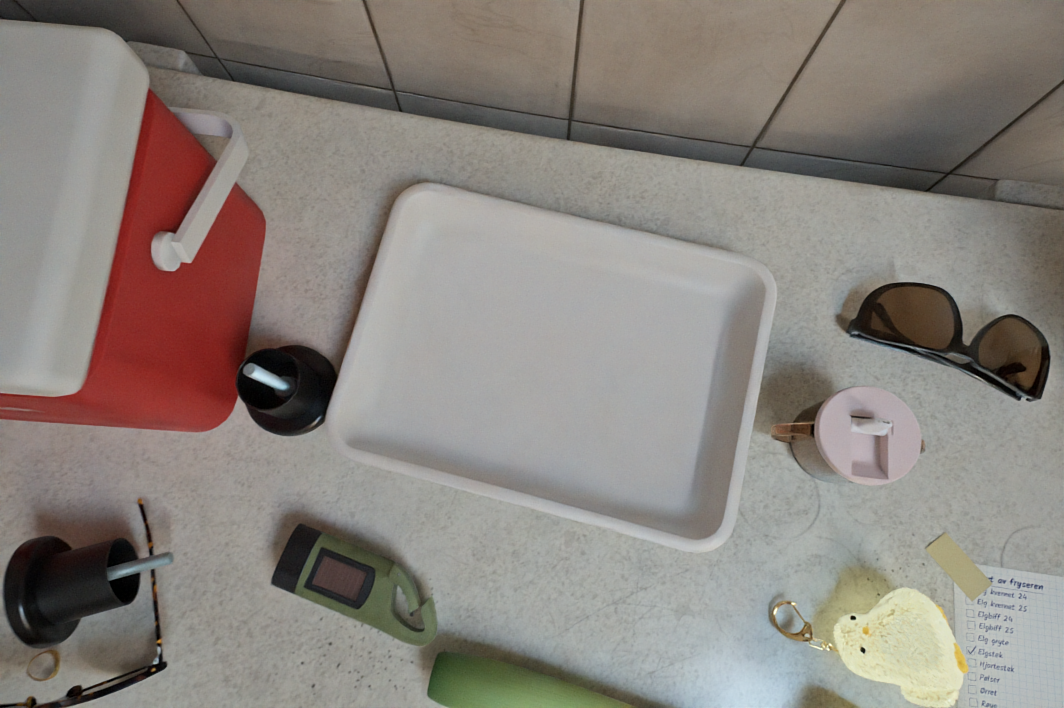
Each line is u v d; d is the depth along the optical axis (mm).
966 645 522
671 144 755
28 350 351
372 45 688
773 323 579
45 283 358
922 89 611
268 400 558
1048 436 556
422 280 591
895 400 496
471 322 581
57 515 553
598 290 586
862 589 532
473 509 549
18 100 380
